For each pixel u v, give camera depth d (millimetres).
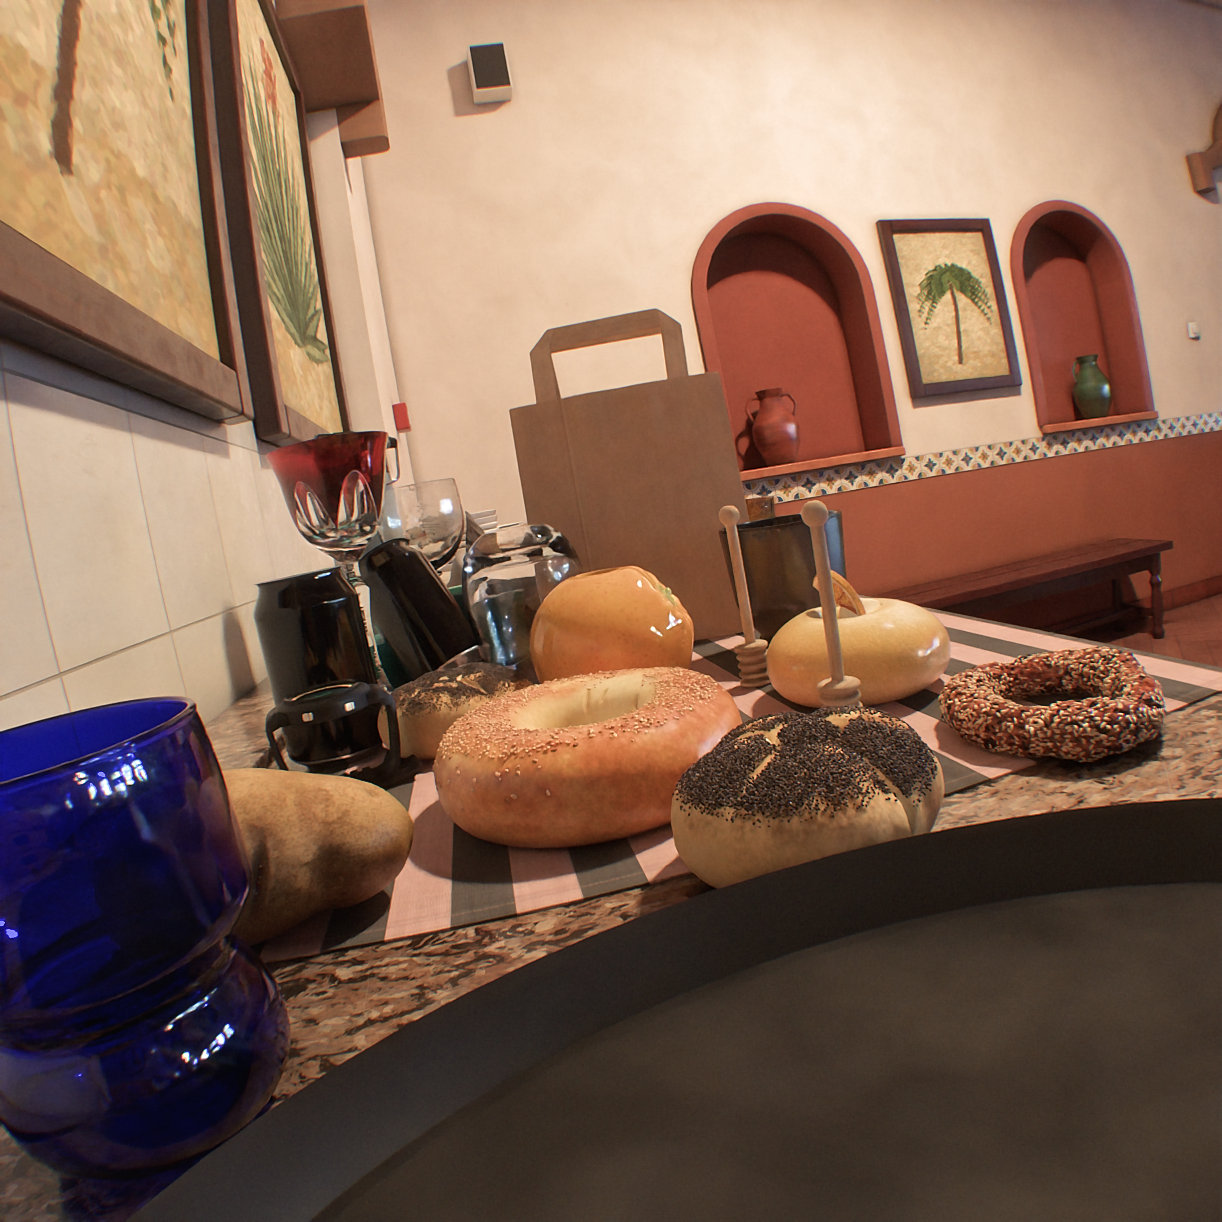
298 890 232
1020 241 3179
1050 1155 107
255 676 842
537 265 2853
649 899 243
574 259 2874
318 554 1340
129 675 527
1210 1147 96
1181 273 3397
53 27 428
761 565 522
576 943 184
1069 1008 142
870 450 3342
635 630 430
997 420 3262
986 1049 139
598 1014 176
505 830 286
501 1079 160
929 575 3271
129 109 586
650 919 192
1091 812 191
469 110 2736
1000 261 3193
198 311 766
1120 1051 125
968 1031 145
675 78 2858
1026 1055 133
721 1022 169
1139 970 146
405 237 2754
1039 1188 101
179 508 695
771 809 215
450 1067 157
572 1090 154
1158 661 350
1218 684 300
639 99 2844
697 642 631
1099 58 3199
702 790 234
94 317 467
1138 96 3261
